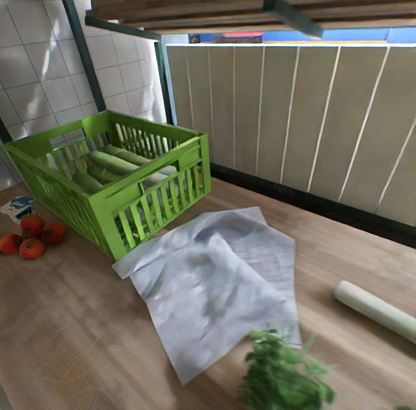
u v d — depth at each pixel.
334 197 0.915
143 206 0.496
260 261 0.474
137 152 0.784
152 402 0.317
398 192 0.773
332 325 0.378
